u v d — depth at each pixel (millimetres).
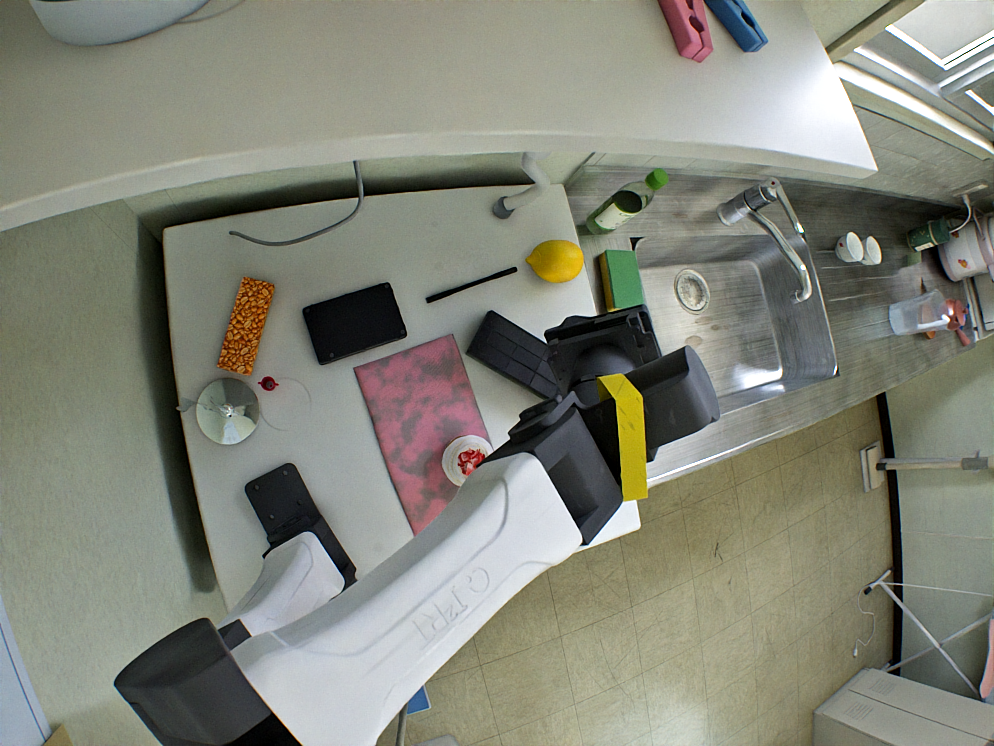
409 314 633
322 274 603
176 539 523
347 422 593
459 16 198
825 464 2095
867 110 620
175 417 623
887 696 1778
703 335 1104
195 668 143
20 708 167
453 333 648
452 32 196
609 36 225
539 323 688
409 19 190
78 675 241
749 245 1056
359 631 182
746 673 1829
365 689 173
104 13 126
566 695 1568
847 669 2064
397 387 614
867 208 1172
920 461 2001
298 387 579
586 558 1649
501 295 675
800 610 1963
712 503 1843
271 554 403
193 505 621
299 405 577
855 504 2157
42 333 301
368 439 599
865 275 1116
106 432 398
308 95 172
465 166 686
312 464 574
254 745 182
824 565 2040
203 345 547
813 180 948
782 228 1013
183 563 524
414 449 612
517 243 692
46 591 240
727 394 1107
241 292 555
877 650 2167
